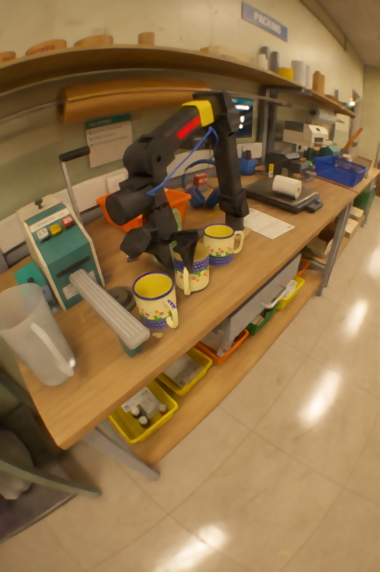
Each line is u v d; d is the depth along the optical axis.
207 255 0.549
